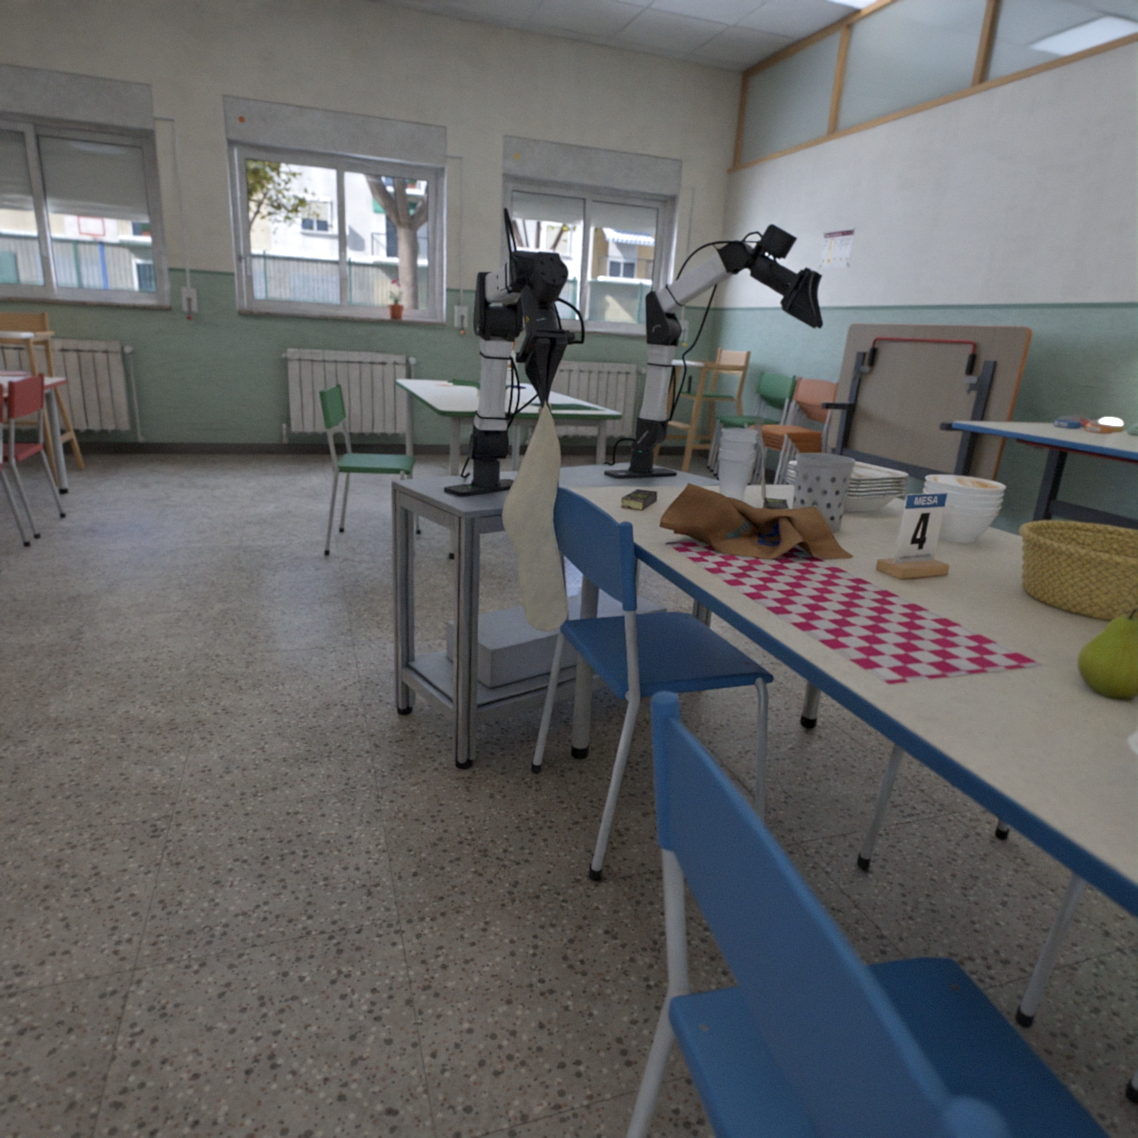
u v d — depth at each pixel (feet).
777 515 4.217
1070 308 11.080
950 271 13.083
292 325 17.399
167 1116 3.173
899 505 5.652
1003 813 2.017
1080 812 1.953
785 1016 1.558
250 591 9.159
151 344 16.620
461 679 5.515
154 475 15.082
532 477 4.534
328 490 14.679
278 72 15.905
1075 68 10.850
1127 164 10.235
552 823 5.197
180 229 16.168
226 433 17.624
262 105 15.996
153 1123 3.143
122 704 6.408
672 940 2.382
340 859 4.733
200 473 15.512
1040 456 11.639
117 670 6.995
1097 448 8.279
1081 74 10.772
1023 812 1.961
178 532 11.375
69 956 3.918
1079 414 11.025
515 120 17.625
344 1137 3.132
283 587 9.357
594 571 4.616
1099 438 9.017
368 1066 3.435
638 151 18.716
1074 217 10.963
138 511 12.396
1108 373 10.602
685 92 18.659
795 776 5.933
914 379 12.752
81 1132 3.092
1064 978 4.152
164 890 4.398
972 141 12.543
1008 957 4.274
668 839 2.243
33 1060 3.373
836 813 5.495
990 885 4.844
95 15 14.703
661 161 18.978
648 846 5.022
